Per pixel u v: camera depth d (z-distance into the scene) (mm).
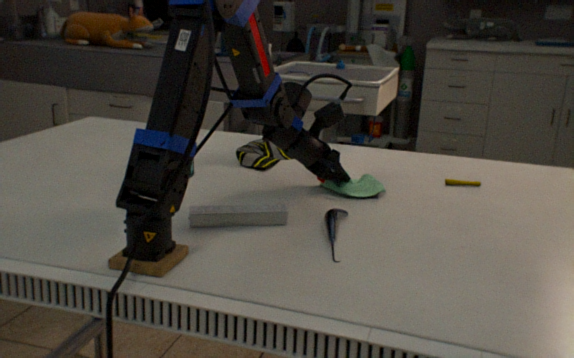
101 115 2765
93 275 814
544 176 1326
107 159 1339
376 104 1849
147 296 763
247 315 725
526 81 3882
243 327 733
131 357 2059
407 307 752
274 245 917
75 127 1623
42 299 822
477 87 3981
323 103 1901
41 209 1035
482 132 4042
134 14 2869
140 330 2217
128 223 814
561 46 3781
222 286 786
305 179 1245
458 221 1044
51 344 2127
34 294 824
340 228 992
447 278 833
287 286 792
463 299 778
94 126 1643
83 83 2728
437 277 835
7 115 2904
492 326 720
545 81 3849
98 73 2690
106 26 2910
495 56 3901
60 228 957
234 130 3167
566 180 1303
